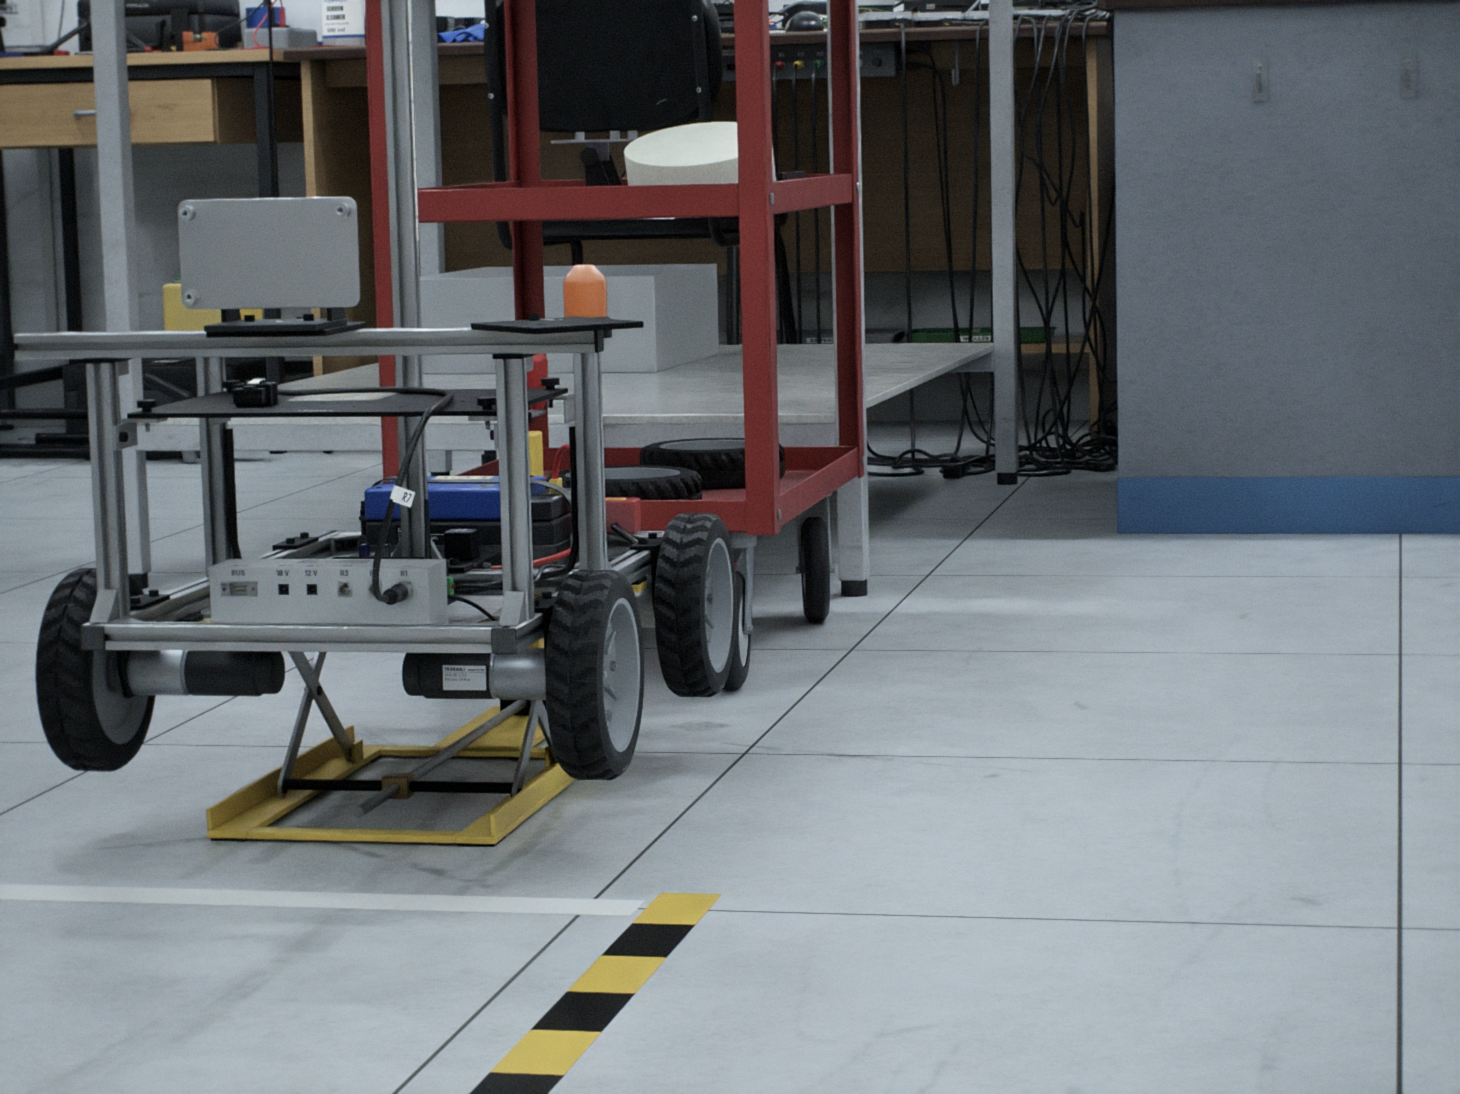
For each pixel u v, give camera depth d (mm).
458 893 2472
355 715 3251
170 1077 2003
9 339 6666
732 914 2384
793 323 5977
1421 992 2124
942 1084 1947
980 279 6307
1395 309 4420
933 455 5492
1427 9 4360
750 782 2866
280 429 4141
